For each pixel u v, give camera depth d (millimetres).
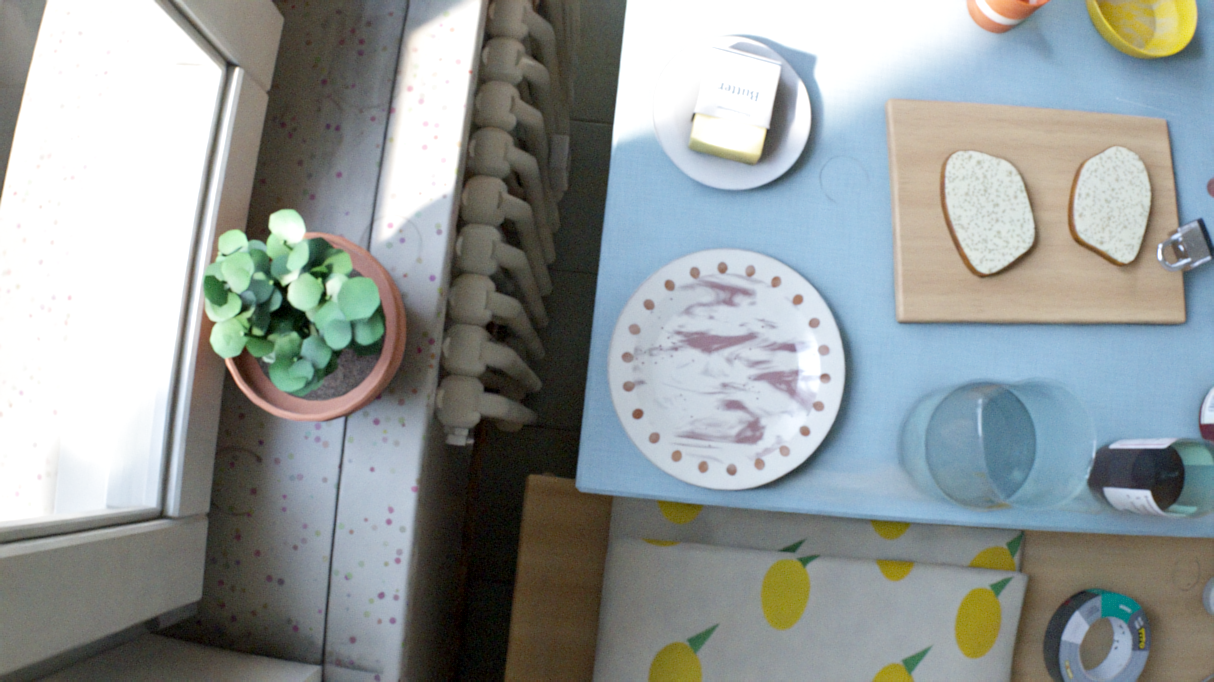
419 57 748
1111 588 1098
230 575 703
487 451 1567
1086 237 823
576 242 1605
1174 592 1097
